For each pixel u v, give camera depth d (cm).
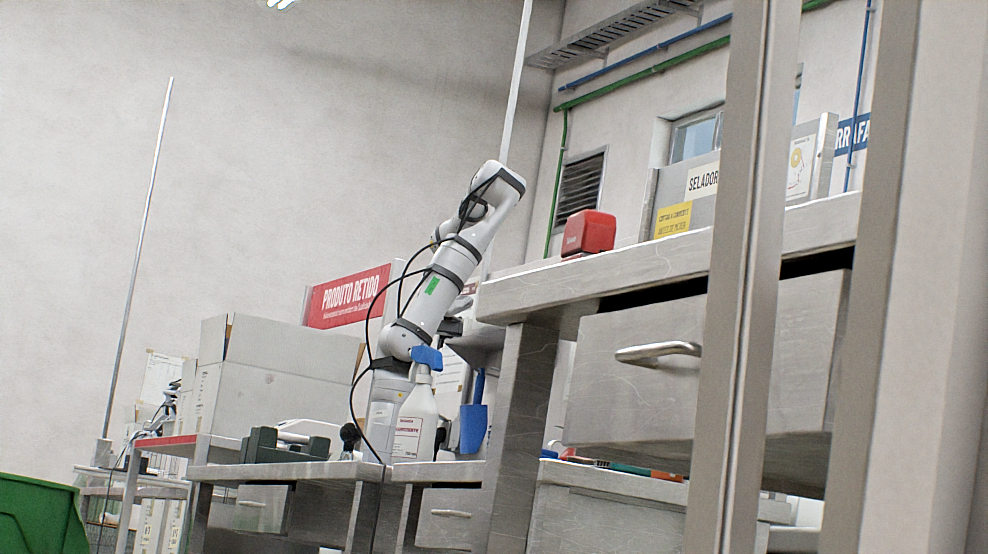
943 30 92.8
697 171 429.3
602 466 364.9
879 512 90.2
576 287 181.2
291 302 1220.8
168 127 1202.7
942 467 111.3
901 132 92.3
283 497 482.7
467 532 381.3
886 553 90.3
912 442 91.0
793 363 145.4
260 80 1225.7
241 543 592.1
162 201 1197.6
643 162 1141.8
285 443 558.6
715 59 1083.2
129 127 1194.1
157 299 1191.5
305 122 1233.6
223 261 1207.8
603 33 1181.3
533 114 1288.3
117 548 653.9
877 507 90.2
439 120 1265.1
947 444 111.6
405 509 419.1
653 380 165.9
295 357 597.5
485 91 1277.9
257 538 593.9
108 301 1180.8
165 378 1188.8
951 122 92.7
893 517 90.5
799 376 144.3
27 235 1167.0
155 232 1194.5
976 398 112.7
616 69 1204.3
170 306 1193.9
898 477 90.7
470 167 1269.8
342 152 1240.5
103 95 1190.1
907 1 93.7
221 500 797.9
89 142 1184.7
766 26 106.9
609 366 174.3
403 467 417.7
